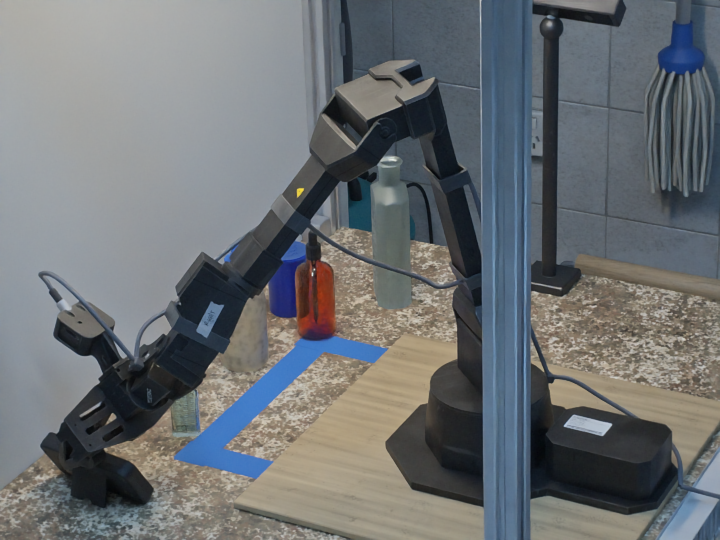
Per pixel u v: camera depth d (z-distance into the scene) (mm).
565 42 3640
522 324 1698
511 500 1752
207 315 2058
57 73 2199
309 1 2636
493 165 1628
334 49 2678
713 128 3511
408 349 2470
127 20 2298
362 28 3812
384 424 2322
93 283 2331
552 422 2239
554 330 2519
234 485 2237
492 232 1653
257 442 2313
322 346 2500
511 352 1691
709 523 2181
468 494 2176
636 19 3563
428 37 3757
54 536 2164
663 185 3525
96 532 2168
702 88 3458
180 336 2063
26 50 2144
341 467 2246
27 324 2232
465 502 2179
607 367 2437
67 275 2282
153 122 2382
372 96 2040
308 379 2432
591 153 3705
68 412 2333
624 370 2430
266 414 2365
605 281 2628
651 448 2160
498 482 1758
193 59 2435
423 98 2009
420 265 2682
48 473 2271
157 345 2084
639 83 3609
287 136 2672
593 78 3644
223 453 2294
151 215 2414
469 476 2206
